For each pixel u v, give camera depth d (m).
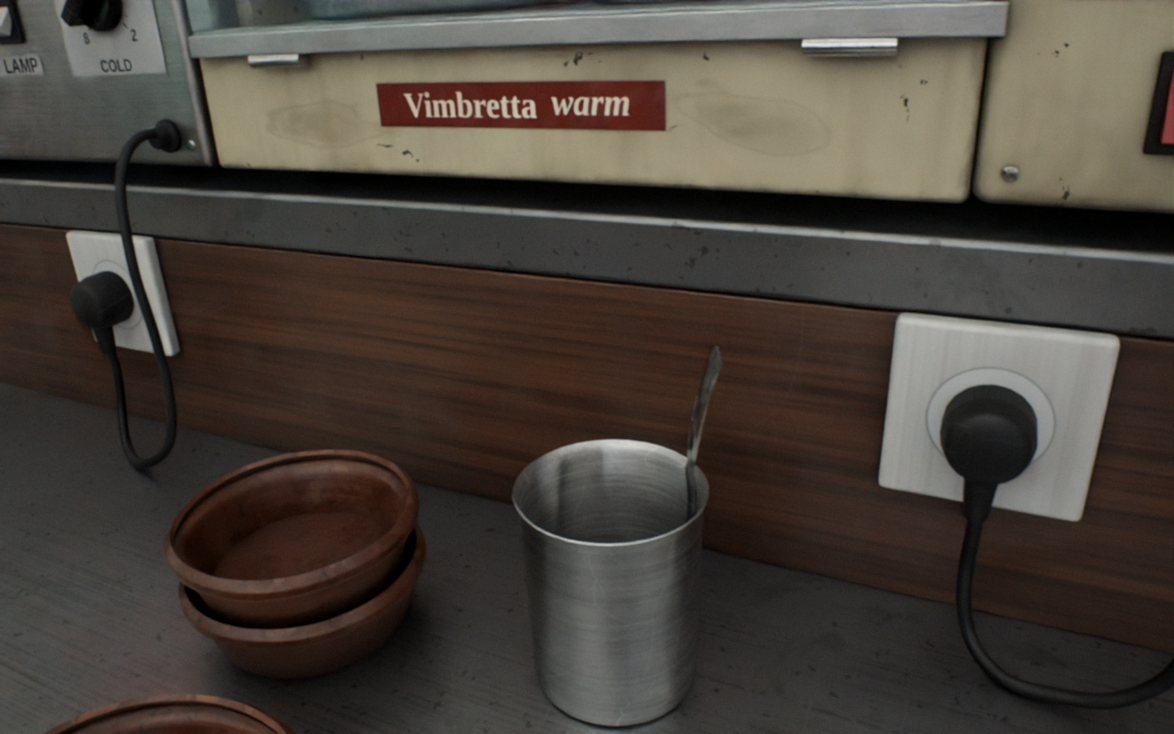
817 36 0.345
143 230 0.580
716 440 0.442
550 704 0.377
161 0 0.504
